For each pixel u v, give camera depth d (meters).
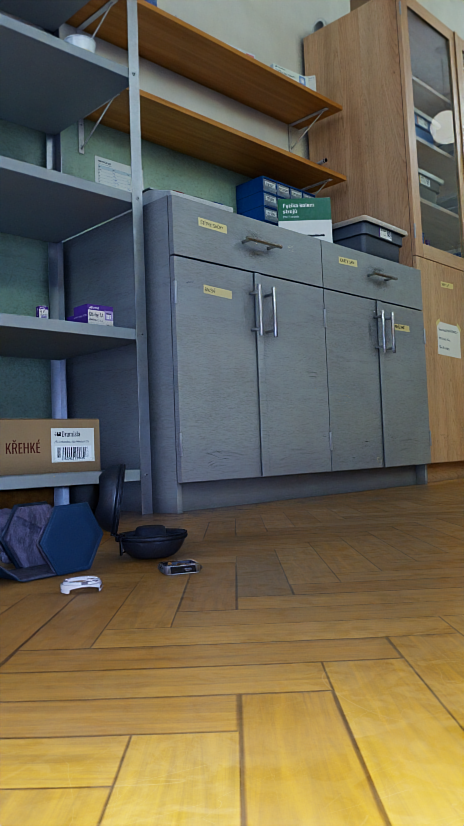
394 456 2.561
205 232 1.952
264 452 2.053
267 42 3.101
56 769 0.340
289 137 3.157
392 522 1.411
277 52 3.147
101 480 1.025
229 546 1.149
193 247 1.916
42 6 2.139
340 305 2.384
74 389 2.200
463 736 0.360
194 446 1.871
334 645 0.542
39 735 0.384
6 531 0.961
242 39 2.982
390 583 0.780
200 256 1.933
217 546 1.155
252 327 2.063
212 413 1.926
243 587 0.793
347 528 1.339
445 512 1.570
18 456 1.770
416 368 2.714
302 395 2.207
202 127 2.478
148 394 1.899
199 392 1.897
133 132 1.920
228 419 1.968
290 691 0.441
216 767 0.337
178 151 2.669
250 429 2.029
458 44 3.262
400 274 2.677
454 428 2.962
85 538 0.949
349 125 3.068
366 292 2.502
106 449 2.073
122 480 1.016
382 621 0.611
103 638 0.590
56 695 0.450
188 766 0.339
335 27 3.125
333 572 0.866
